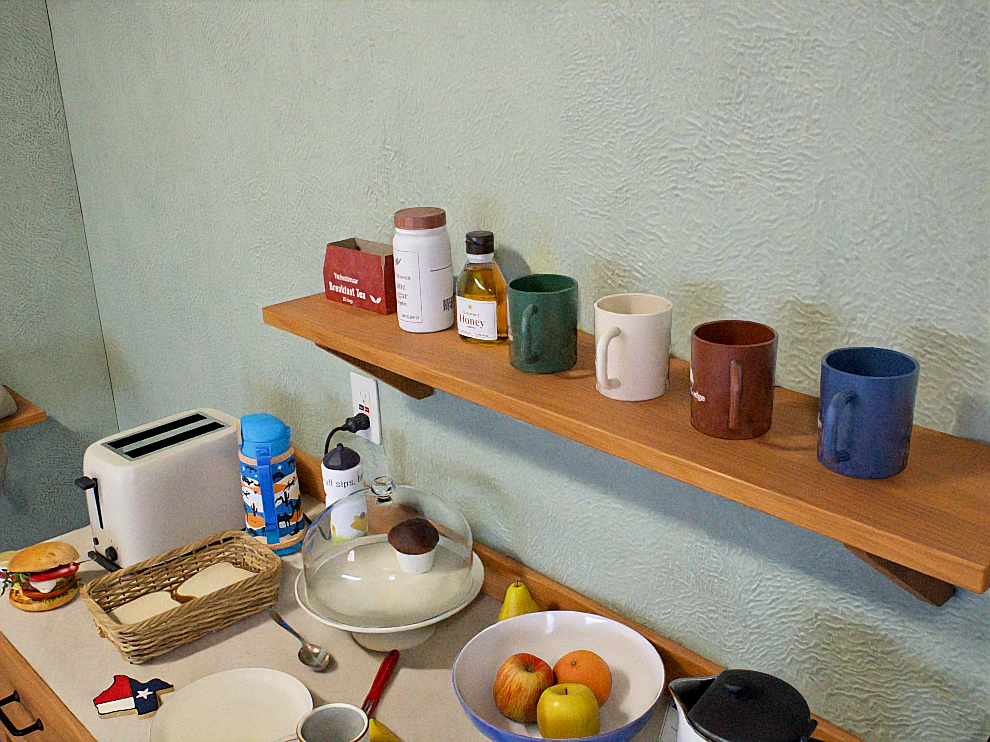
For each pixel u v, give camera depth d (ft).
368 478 6.016
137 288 7.715
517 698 4.233
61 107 7.832
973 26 2.979
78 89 7.569
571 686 4.213
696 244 3.888
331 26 5.177
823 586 3.865
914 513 2.859
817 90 3.378
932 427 3.388
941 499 2.928
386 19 4.856
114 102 7.189
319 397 6.190
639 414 3.566
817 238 3.516
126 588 5.525
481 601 5.294
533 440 4.863
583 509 4.732
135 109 6.984
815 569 3.873
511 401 3.755
